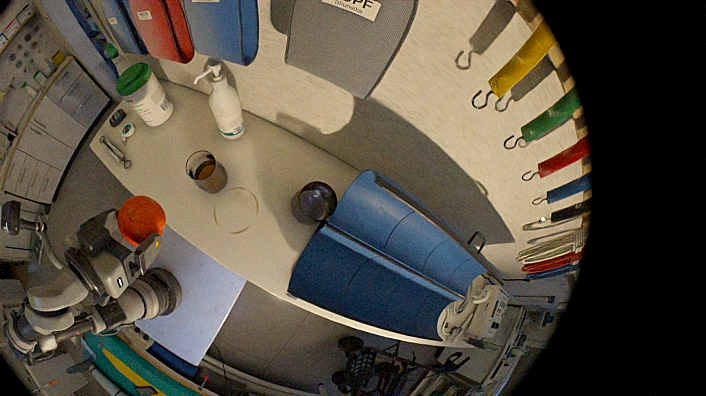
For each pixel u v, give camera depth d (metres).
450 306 0.349
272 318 1.086
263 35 0.253
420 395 0.542
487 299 0.284
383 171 0.418
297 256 0.414
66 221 1.185
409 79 0.187
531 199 0.100
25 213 0.872
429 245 0.323
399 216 0.329
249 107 0.500
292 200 0.423
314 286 0.367
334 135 0.415
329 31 0.133
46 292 0.060
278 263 0.409
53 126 0.905
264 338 1.036
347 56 0.150
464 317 0.322
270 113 0.476
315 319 1.084
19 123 0.547
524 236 0.143
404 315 0.344
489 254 0.319
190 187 0.454
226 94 0.340
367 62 0.143
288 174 0.469
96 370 0.312
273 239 0.425
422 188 0.367
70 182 1.309
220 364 0.802
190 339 0.465
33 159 0.763
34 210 1.039
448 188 0.299
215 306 0.510
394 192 0.222
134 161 0.472
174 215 0.433
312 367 0.949
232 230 0.428
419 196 0.400
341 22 0.118
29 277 0.830
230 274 0.544
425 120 0.224
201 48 0.233
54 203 1.225
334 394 0.828
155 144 0.488
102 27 0.322
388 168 0.396
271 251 0.417
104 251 0.147
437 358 0.820
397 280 0.368
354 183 0.338
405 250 0.338
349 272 0.394
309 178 0.467
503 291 0.240
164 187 0.452
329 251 0.399
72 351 0.651
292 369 0.946
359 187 0.338
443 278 0.313
